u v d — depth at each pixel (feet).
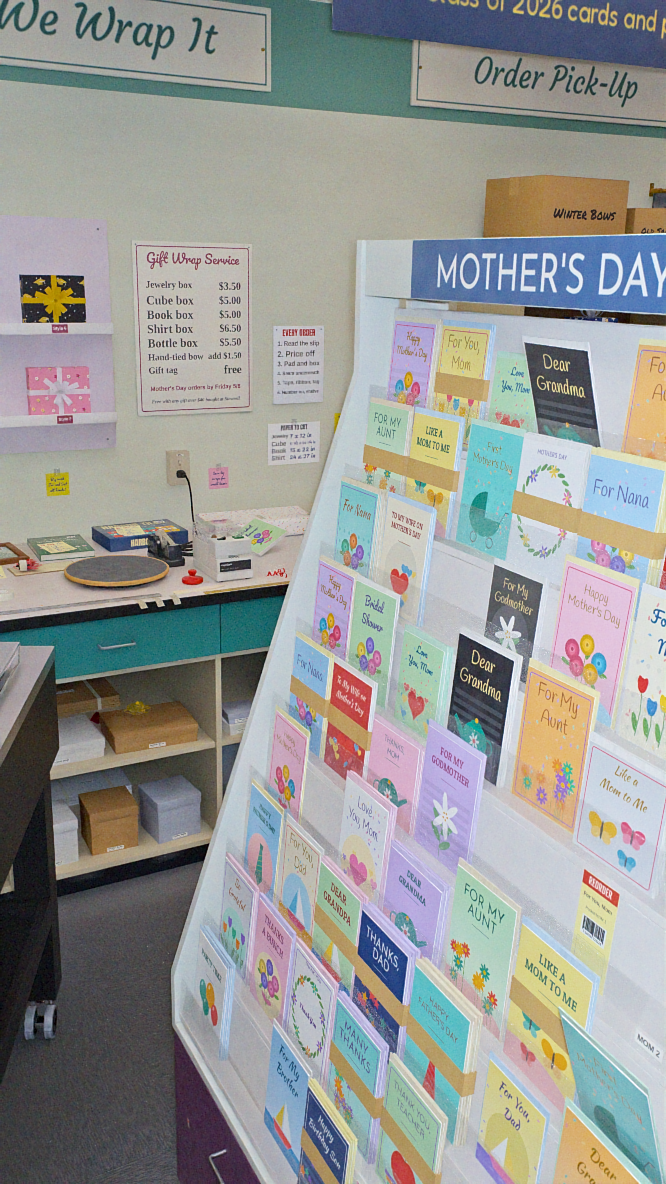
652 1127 3.581
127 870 10.958
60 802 10.830
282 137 12.065
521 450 5.007
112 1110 8.046
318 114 12.188
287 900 6.069
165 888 10.846
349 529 6.134
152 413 12.167
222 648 10.517
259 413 12.792
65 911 10.447
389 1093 4.899
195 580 10.458
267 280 12.412
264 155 12.023
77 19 10.776
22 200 11.000
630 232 13.341
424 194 13.047
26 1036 8.656
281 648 6.394
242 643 10.606
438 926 4.876
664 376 4.363
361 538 6.018
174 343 12.076
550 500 4.777
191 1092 6.599
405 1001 4.922
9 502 11.717
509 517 5.099
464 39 8.310
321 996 5.455
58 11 10.682
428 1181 4.638
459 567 5.295
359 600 5.840
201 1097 6.429
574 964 4.108
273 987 5.952
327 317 12.876
